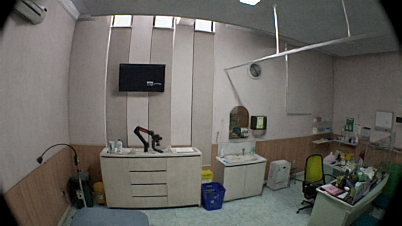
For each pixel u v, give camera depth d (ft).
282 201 9.824
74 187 7.577
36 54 4.983
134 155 8.603
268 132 12.232
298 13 6.442
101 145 9.492
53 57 6.548
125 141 9.799
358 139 11.149
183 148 10.197
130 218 4.672
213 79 10.841
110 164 8.310
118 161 8.410
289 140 12.800
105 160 8.231
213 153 11.253
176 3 6.705
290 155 12.972
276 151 12.541
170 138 10.451
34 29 4.427
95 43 8.963
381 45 6.589
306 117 13.167
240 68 11.318
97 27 8.885
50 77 6.500
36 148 5.235
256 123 11.431
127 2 6.268
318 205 6.217
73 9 7.266
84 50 8.821
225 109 11.258
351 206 4.436
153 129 10.161
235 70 11.239
